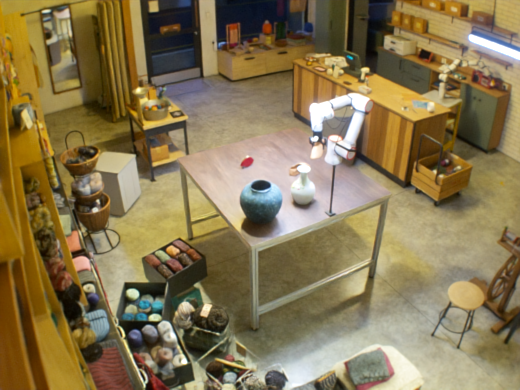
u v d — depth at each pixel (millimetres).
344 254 4316
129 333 2868
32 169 1703
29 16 6549
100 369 2004
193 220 4473
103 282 4056
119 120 7097
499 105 5510
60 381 1163
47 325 1053
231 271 4171
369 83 5696
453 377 3029
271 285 4004
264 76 8604
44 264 1502
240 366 3044
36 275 1153
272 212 3137
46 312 1040
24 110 1949
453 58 6279
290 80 8390
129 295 3279
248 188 3176
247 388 2728
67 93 7508
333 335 3492
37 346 926
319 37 8430
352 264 4192
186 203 4331
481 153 5937
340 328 3550
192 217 4889
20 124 1995
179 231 4689
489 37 2648
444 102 5468
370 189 3600
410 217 4765
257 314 3473
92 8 7017
